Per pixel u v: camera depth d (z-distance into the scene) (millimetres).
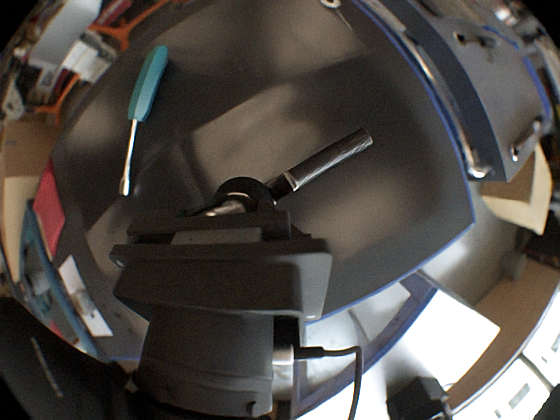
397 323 235
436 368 218
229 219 81
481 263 1031
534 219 455
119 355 254
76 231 214
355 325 790
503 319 698
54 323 332
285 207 186
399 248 185
